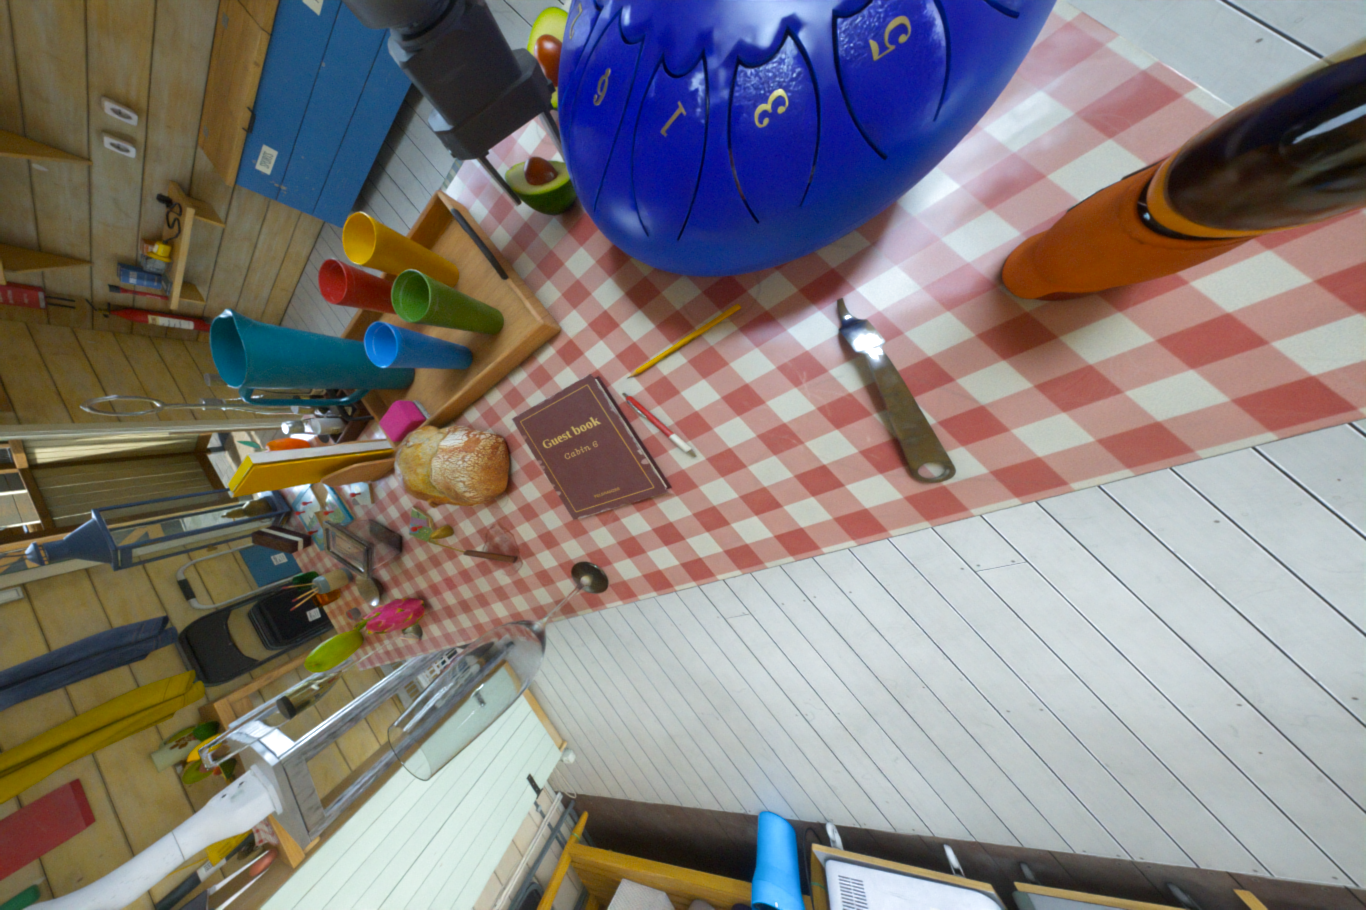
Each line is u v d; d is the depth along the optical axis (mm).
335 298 384
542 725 1665
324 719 1439
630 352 335
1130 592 726
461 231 397
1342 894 673
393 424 474
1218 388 183
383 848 1093
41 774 915
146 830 1040
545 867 1614
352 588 738
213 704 1066
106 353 1745
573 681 1596
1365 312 161
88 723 1001
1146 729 755
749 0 118
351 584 736
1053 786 849
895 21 114
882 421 253
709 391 307
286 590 1547
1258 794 698
